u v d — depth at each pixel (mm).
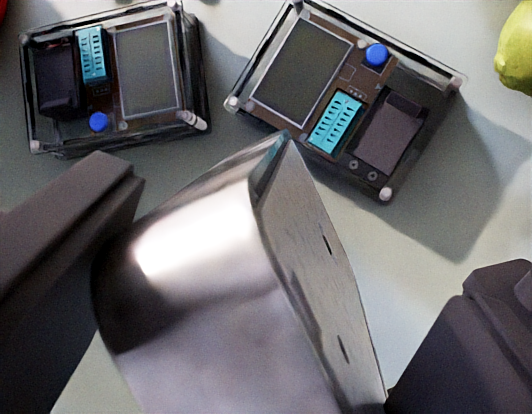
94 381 308
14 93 329
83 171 56
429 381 71
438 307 270
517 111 267
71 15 323
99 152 63
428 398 70
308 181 143
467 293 74
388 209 278
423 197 275
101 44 286
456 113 273
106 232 53
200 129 297
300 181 116
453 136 273
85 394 309
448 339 70
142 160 309
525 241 263
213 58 302
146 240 50
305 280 60
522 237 264
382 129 255
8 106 329
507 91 268
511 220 265
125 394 304
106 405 306
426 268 273
